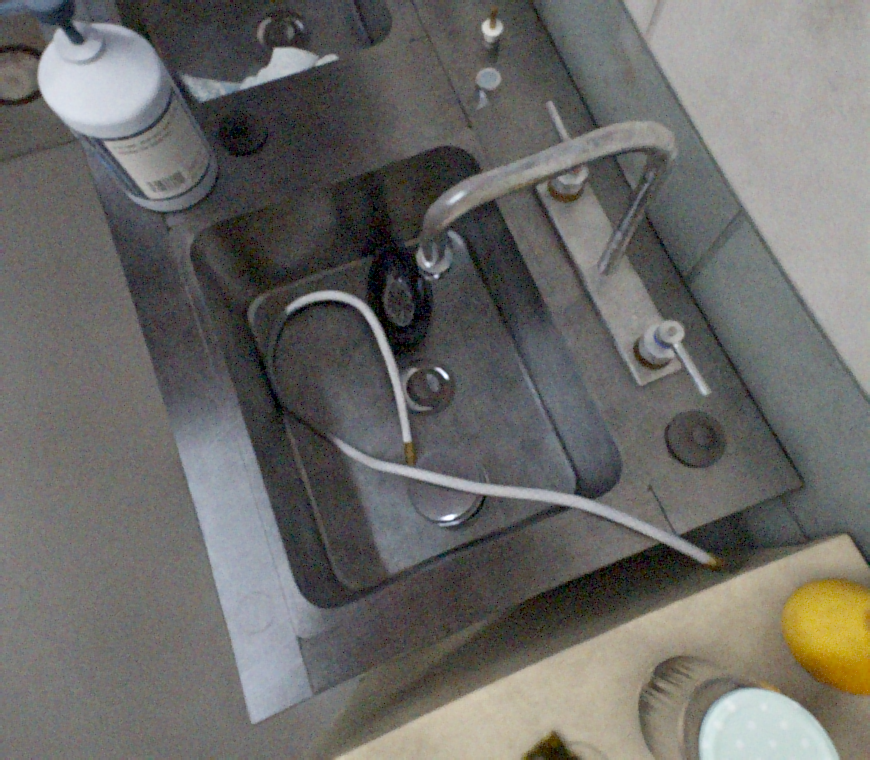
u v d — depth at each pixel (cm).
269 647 62.5
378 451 85.9
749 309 65.5
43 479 155.6
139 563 149.8
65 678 143.3
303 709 140.8
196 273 75.1
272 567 64.6
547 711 59.0
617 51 71.4
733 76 56.2
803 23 48.2
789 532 74.9
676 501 66.3
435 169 82.8
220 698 141.6
